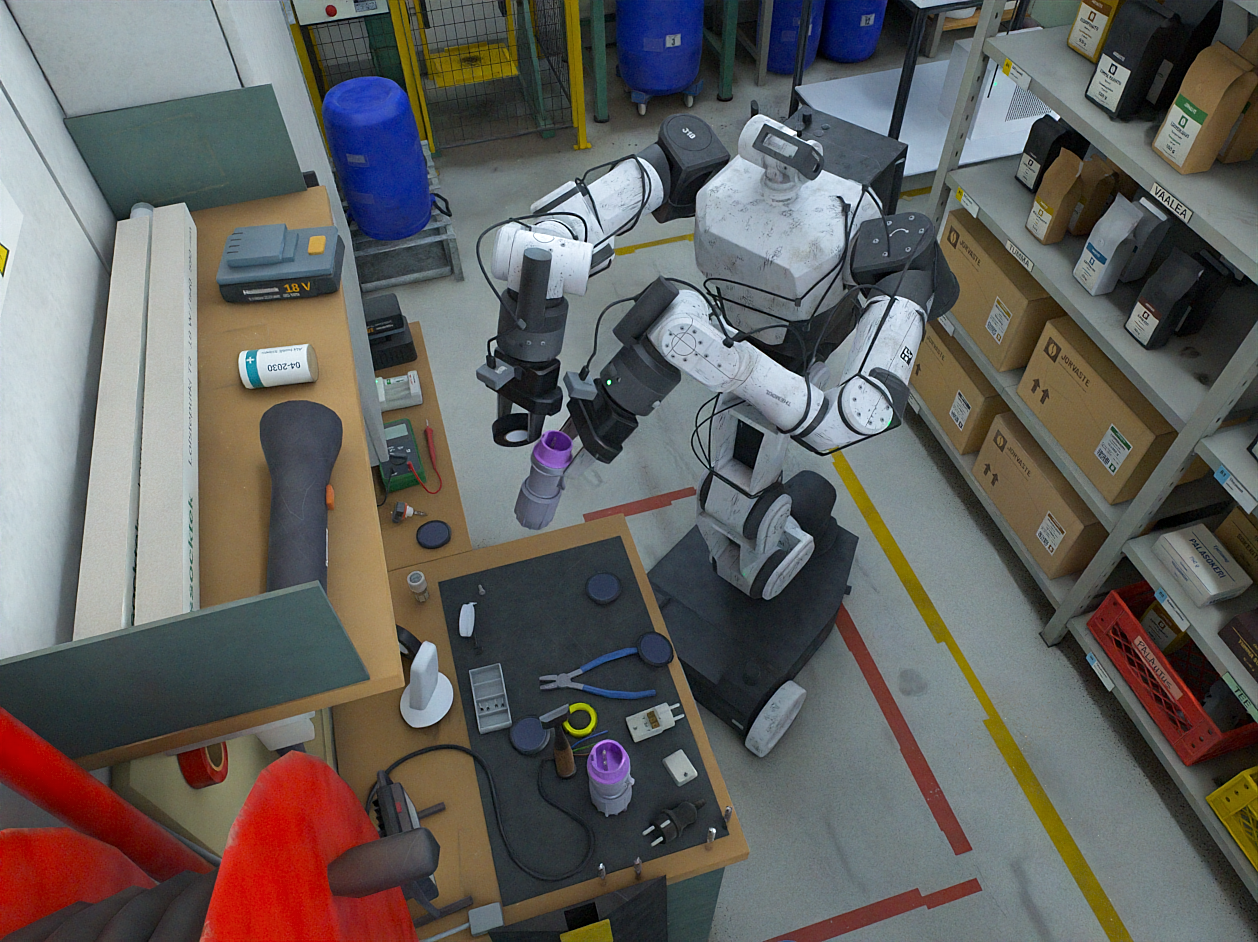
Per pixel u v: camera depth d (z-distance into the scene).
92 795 0.507
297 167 0.956
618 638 1.456
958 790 2.170
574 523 2.701
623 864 1.234
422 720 1.352
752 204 1.353
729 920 1.997
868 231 1.299
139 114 0.869
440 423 1.767
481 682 1.409
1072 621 2.285
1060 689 2.329
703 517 2.023
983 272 2.323
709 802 1.285
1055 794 2.158
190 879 0.435
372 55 3.865
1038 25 4.563
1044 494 2.293
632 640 1.453
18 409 0.631
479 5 4.327
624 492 2.772
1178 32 1.746
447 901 1.210
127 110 0.863
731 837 1.256
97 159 0.889
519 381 1.189
